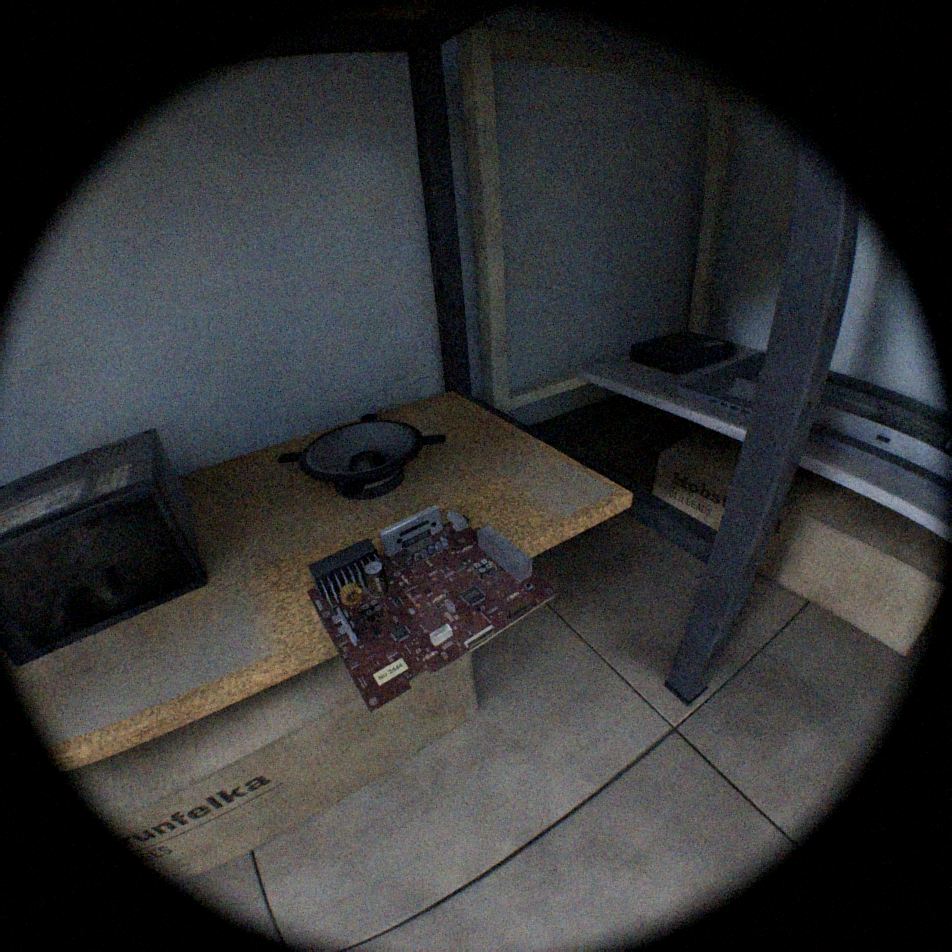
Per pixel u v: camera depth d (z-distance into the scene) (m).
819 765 0.388
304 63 0.473
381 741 0.412
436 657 0.290
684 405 0.681
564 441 1.028
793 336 0.257
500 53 0.524
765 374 0.283
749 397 0.643
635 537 0.725
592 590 0.638
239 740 0.329
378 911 0.335
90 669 0.298
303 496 0.481
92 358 0.510
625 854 0.358
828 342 0.250
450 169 0.559
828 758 0.391
